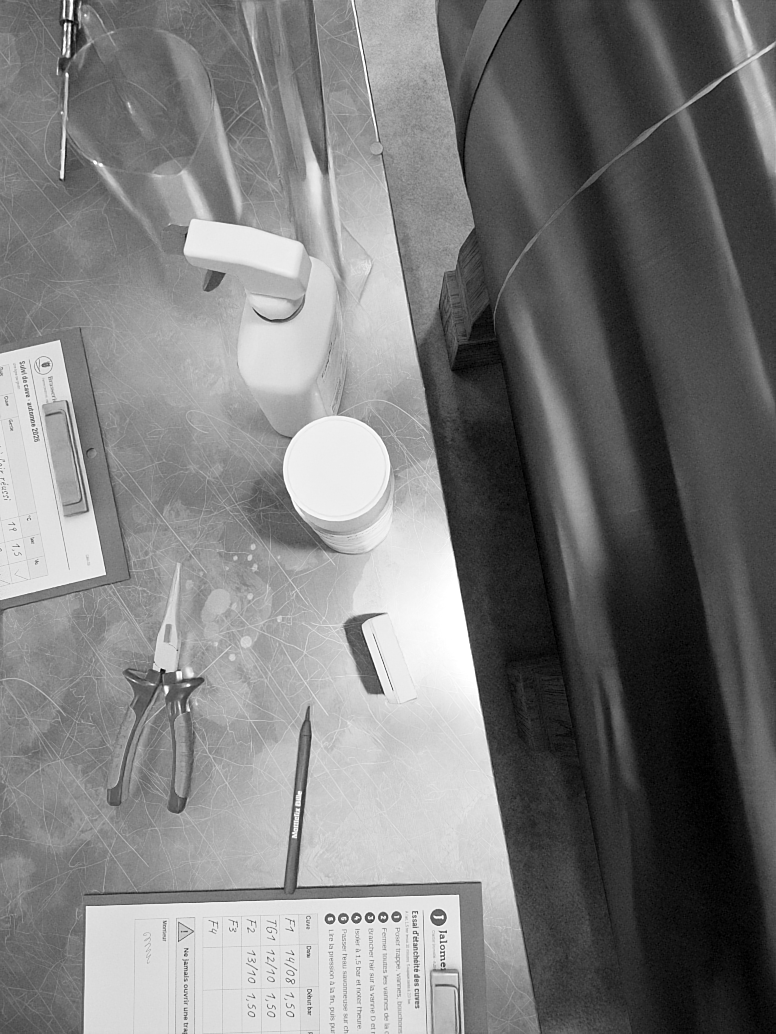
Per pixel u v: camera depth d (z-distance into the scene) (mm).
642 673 657
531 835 1477
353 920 603
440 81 1673
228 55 699
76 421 653
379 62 1678
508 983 601
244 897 606
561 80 666
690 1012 654
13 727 625
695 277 564
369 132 690
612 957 1450
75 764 621
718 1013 617
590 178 645
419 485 650
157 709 627
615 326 638
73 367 659
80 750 623
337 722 625
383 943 601
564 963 1448
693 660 598
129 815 616
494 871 611
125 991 597
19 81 696
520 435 883
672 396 591
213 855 613
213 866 611
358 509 429
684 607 601
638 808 692
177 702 606
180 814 616
